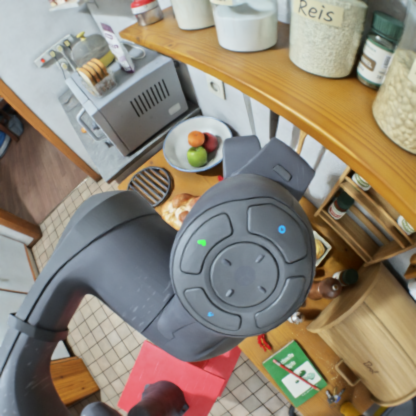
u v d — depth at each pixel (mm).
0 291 1160
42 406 106
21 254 1659
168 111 797
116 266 150
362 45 219
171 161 758
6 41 676
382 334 373
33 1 600
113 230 156
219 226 97
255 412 1114
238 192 104
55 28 846
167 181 787
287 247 95
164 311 146
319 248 601
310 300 578
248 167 221
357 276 485
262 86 231
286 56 248
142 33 356
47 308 134
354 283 513
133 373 718
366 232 525
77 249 149
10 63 802
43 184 2193
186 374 691
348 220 544
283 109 220
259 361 545
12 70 844
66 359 1309
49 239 1893
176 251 103
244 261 98
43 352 130
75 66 1134
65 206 1992
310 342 535
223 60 263
